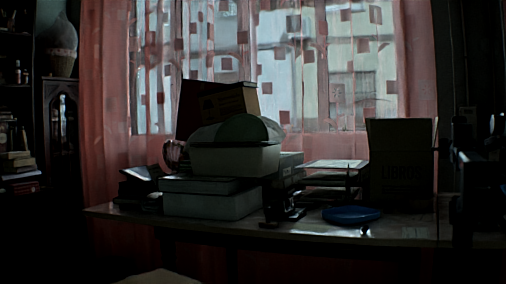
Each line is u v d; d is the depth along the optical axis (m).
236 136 1.845
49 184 2.676
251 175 1.590
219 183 1.517
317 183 1.776
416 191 1.585
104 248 2.873
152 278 0.855
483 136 2.002
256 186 1.713
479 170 0.857
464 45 1.990
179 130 2.275
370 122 1.620
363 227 1.274
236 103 1.896
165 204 1.608
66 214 2.814
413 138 1.571
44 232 2.374
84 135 2.937
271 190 1.826
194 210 1.560
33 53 2.480
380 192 1.642
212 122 1.947
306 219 1.497
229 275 2.182
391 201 1.626
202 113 1.963
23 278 2.192
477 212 0.834
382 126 1.606
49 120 2.680
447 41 2.043
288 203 1.591
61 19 3.011
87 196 2.961
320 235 1.291
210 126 1.947
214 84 2.173
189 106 2.240
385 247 1.299
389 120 1.590
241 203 1.536
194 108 2.229
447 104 2.069
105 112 2.719
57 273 2.448
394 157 1.612
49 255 2.399
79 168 2.941
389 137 1.606
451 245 1.133
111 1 2.656
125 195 1.857
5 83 2.341
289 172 1.931
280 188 1.810
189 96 2.237
